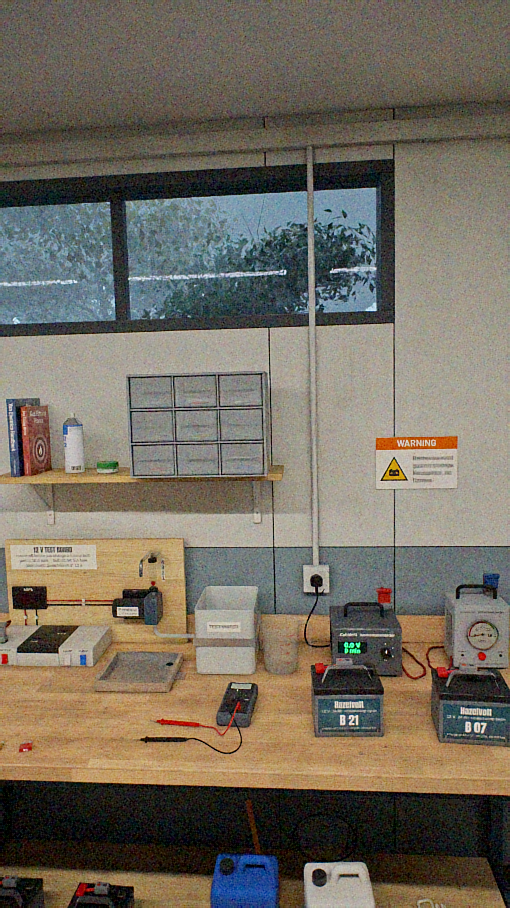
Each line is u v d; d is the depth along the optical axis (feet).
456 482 6.165
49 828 6.973
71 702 5.259
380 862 6.318
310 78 5.267
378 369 6.131
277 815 6.719
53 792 6.922
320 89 5.462
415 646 6.231
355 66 5.091
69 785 4.526
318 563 6.326
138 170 6.130
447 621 5.891
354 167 5.927
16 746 4.611
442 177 5.893
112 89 5.369
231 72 5.136
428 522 6.247
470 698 4.443
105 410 6.413
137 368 6.338
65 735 4.745
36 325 6.356
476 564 6.249
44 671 5.872
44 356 6.409
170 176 6.084
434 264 5.982
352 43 4.754
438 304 6.018
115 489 6.493
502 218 5.885
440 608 6.328
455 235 5.938
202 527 6.455
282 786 4.227
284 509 6.360
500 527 6.190
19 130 6.138
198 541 6.474
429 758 4.330
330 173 5.952
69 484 6.530
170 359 6.300
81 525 6.566
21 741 4.676
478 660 5.646
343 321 6.086
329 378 6.182
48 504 6.492
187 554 6.499
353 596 6.393
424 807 6.565
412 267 6.002
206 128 6.033
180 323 6.226
